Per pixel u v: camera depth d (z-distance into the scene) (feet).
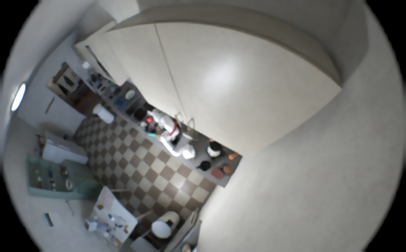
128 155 7.397
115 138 8.007
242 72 0.805
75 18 1.155
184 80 1.325
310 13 0.501
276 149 1.604
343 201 0.200
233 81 0.939
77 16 1.137
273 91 0.772
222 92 1.149
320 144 0.657
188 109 2.013
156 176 6.769
